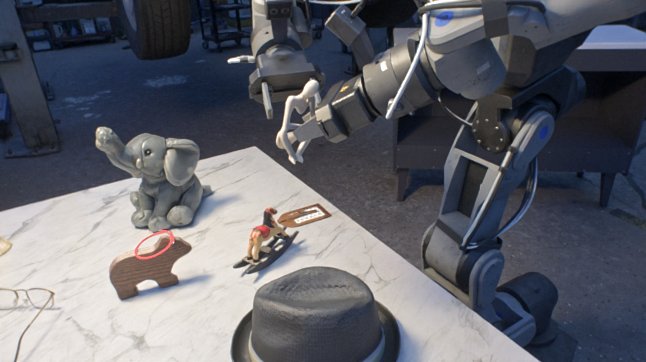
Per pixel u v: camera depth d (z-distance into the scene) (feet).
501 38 2.840
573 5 1.586
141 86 16.339
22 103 10.994
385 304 2.764
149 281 3.024
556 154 7.755
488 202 3.364
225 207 3.838
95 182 9.781
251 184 4.187
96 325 2.688
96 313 2.776
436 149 7.963
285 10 2.409
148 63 19.490
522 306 4.654
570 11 1.598
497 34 1.684
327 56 19.570
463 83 1.911
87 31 23.019
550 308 4.747
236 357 2.415
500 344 2.468
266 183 4.194
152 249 2.823
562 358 4.687
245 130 12.196
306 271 2.429
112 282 2.787
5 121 12.316
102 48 22.698
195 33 25.639
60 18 10.245
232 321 2.681
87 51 22.161
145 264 2.825
